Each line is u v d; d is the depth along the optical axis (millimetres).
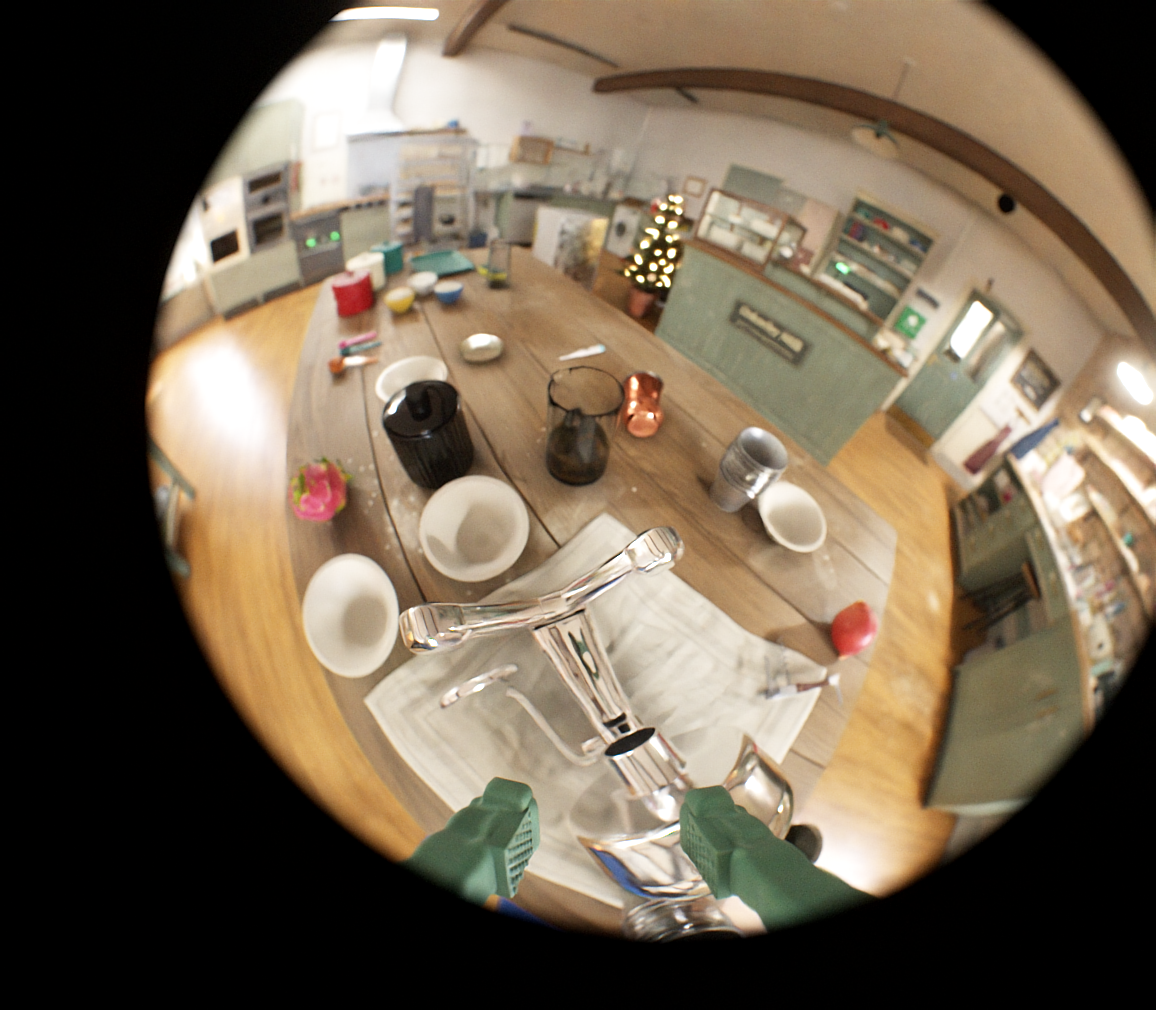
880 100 1127
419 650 105
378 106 936
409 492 296
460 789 86
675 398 635
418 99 1287
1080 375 1253
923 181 1902
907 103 984
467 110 1840
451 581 249
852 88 1194
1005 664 575
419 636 106
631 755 114
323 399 305
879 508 1854
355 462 278
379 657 127
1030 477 1384
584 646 208
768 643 308
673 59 1700
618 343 730
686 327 2275
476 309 655
